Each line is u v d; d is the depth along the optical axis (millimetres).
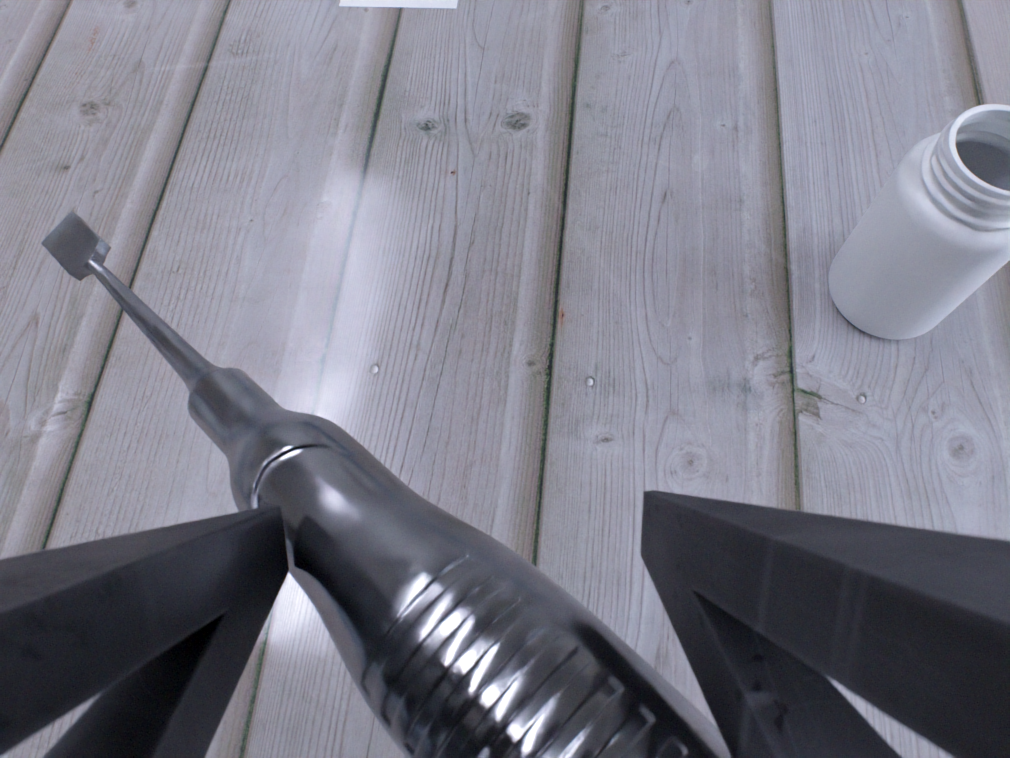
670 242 298
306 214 313
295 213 313
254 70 347
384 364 283
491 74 337
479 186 313
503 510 259
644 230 300
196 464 272
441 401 276
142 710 67
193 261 306
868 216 248
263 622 88
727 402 270
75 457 275
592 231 301
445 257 300
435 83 337
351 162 322
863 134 313
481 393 276
